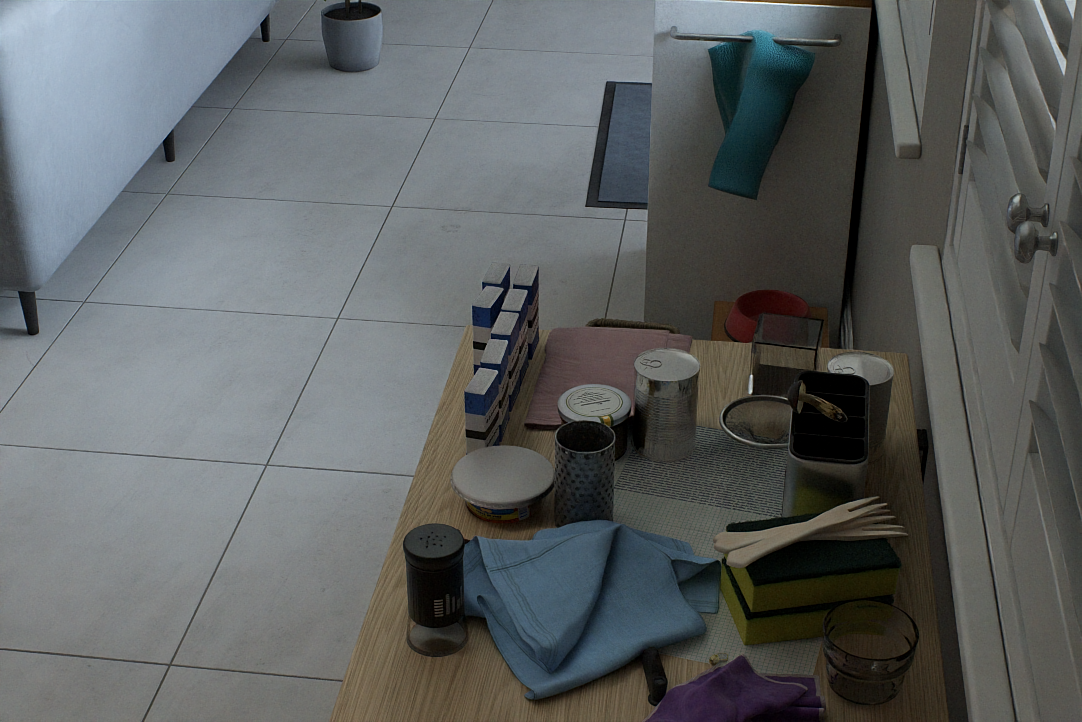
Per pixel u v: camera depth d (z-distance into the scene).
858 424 1.798
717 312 3.538
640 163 4.566
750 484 1.913
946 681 1.760
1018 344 1.483
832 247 3.507
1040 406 1.392
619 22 5.585
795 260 3.533
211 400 3.513
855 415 1.843
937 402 1.760
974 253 1.811
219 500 3.200
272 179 4.482
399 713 1.583
